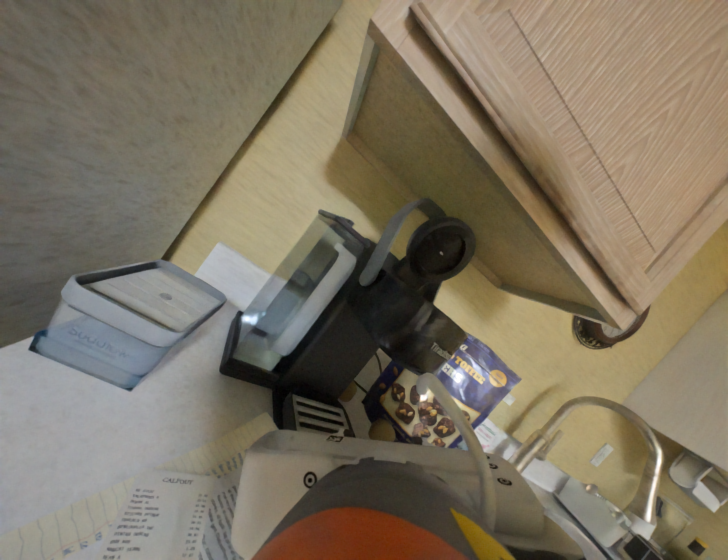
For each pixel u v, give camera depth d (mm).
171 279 322
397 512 59
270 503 133
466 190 417
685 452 893
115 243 333
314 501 75
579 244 354
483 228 494
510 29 248
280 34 344
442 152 372
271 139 499
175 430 240
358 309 315
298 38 388
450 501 75
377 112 398
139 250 392
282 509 132
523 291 623
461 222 317
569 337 819
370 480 79
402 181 567
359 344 397
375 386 542
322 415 350
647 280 373
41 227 230
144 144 269
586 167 310
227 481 231
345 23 477
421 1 222
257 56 333
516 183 309
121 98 216
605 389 929
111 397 227
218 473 233
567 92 273
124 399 233
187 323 270
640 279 369
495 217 428
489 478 109
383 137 454
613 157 307
